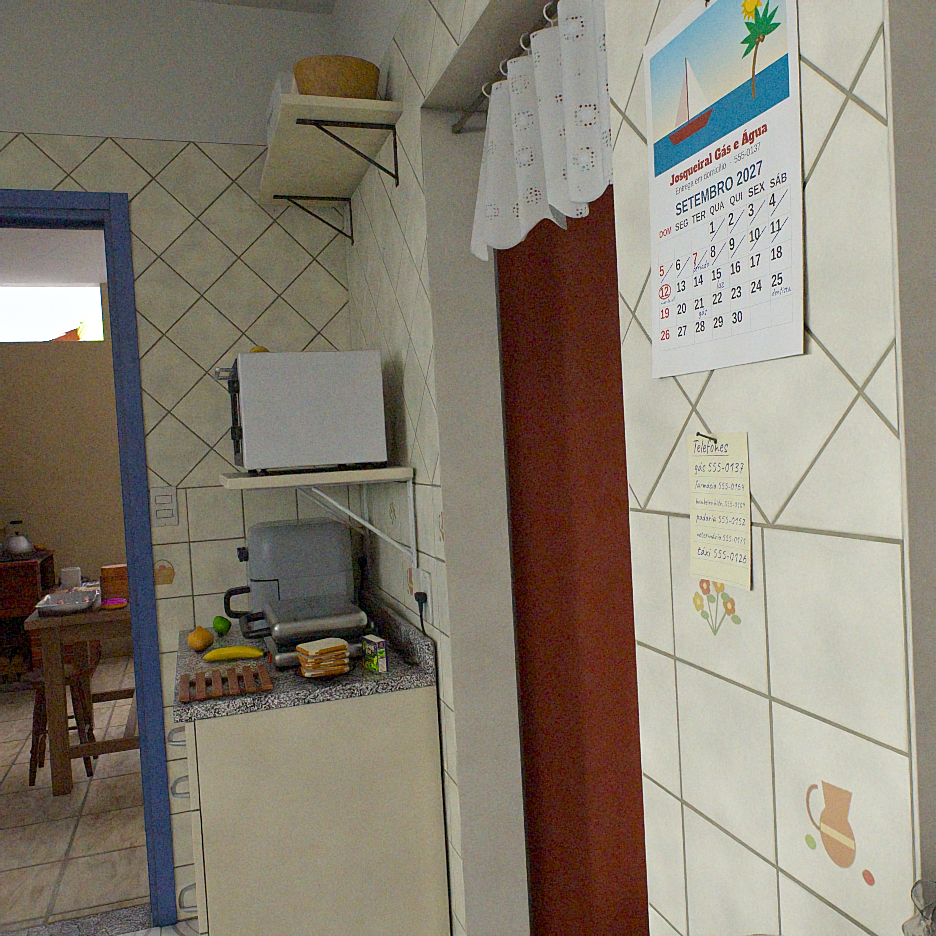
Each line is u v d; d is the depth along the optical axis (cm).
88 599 372.2
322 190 242.3
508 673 184.2
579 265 207.4
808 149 69.1
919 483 62.4
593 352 209.0
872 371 64.3
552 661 206.9
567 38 126.6
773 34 71.9
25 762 396.0
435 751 189.2
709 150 81.5
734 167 78.0
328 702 181.7
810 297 69.9
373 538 250.7
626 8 94.9
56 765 352.9
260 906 177.9
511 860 185.1
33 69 237.2
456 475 179.8
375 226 222.0
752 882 82.7
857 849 68.8
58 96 239.3
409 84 182.1
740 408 79.8
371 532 253.3
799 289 70.1
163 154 247.8
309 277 261.3
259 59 256.0
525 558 204.3
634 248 96.5
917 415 62.3
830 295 67.8
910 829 63.5
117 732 431.9
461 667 180.8
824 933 73.2
